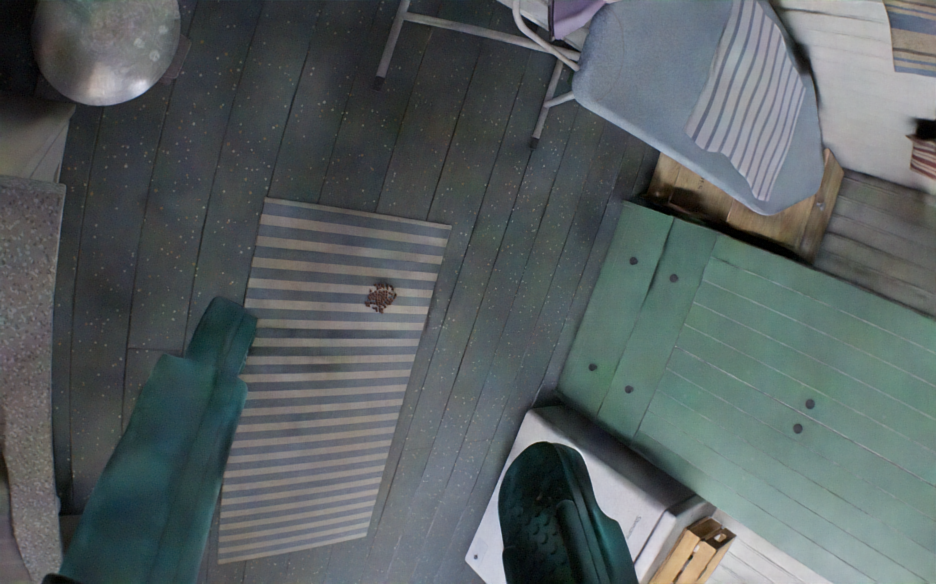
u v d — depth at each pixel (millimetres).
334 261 1485
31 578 361
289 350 1496
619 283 2157
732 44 779
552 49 583
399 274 1639
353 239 1497
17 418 325
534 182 1855
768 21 834
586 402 2218
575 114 1856
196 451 72
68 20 608
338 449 1744
